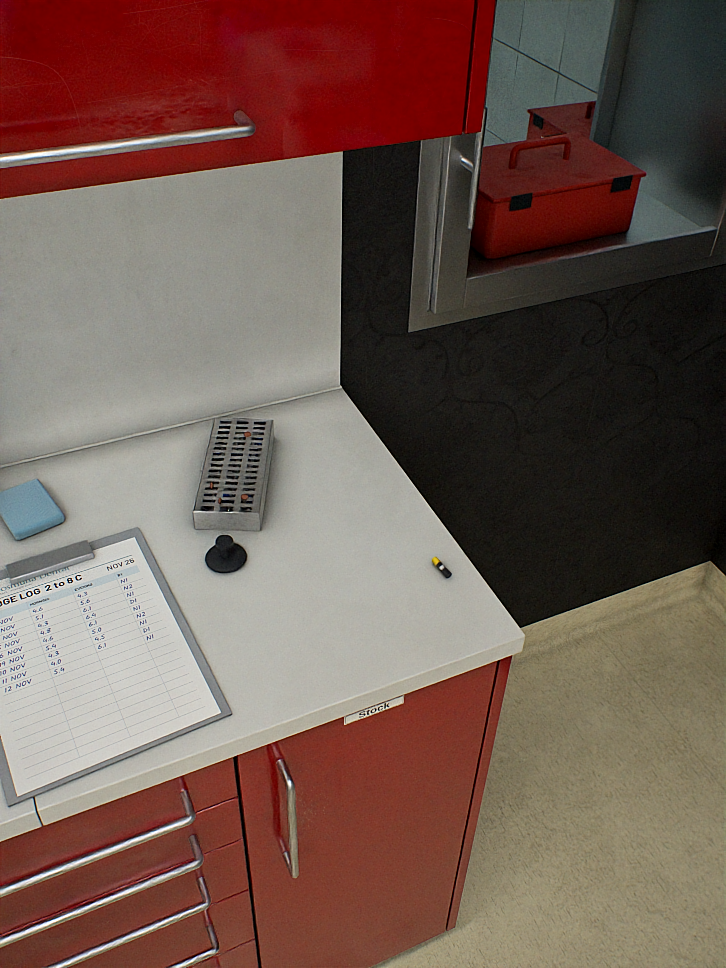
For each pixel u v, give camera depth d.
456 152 1.241
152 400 1.294
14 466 1.257
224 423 1.309
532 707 2.063
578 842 1.821
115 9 0.674
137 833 0.992
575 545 1.995
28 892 0.973
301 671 1.009
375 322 1.386
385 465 1.284
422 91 0.817
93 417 1.270
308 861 1.202
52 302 1.142
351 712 1.002
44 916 1.015
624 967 1.643
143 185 1.100
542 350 1.576
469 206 1.262
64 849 0.953
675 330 1.693
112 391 1.257
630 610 2.274
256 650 1.029
